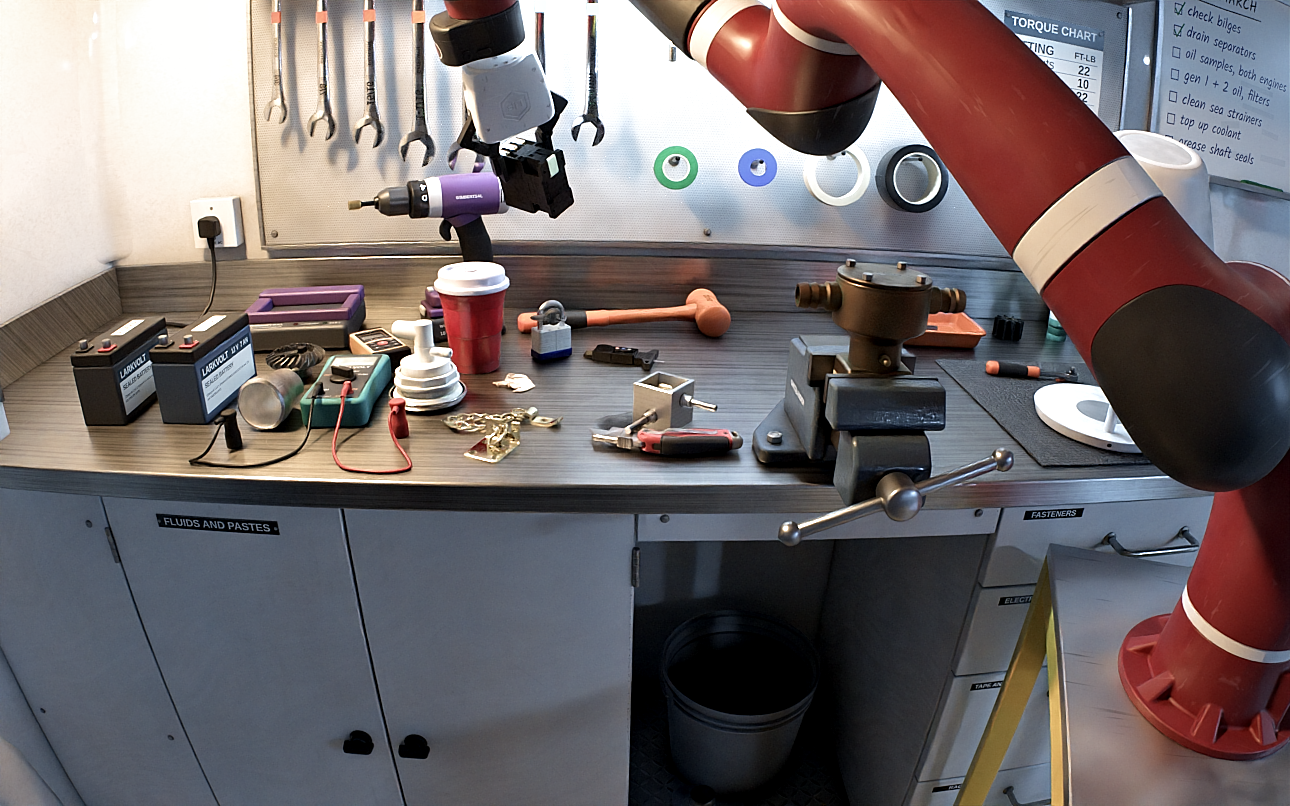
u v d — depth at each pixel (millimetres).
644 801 1335
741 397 973
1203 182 714
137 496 752
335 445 810
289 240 1260
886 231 1275
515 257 1276
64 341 1097
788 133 668
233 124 1179
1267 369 354
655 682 1636
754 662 1503
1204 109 1195
